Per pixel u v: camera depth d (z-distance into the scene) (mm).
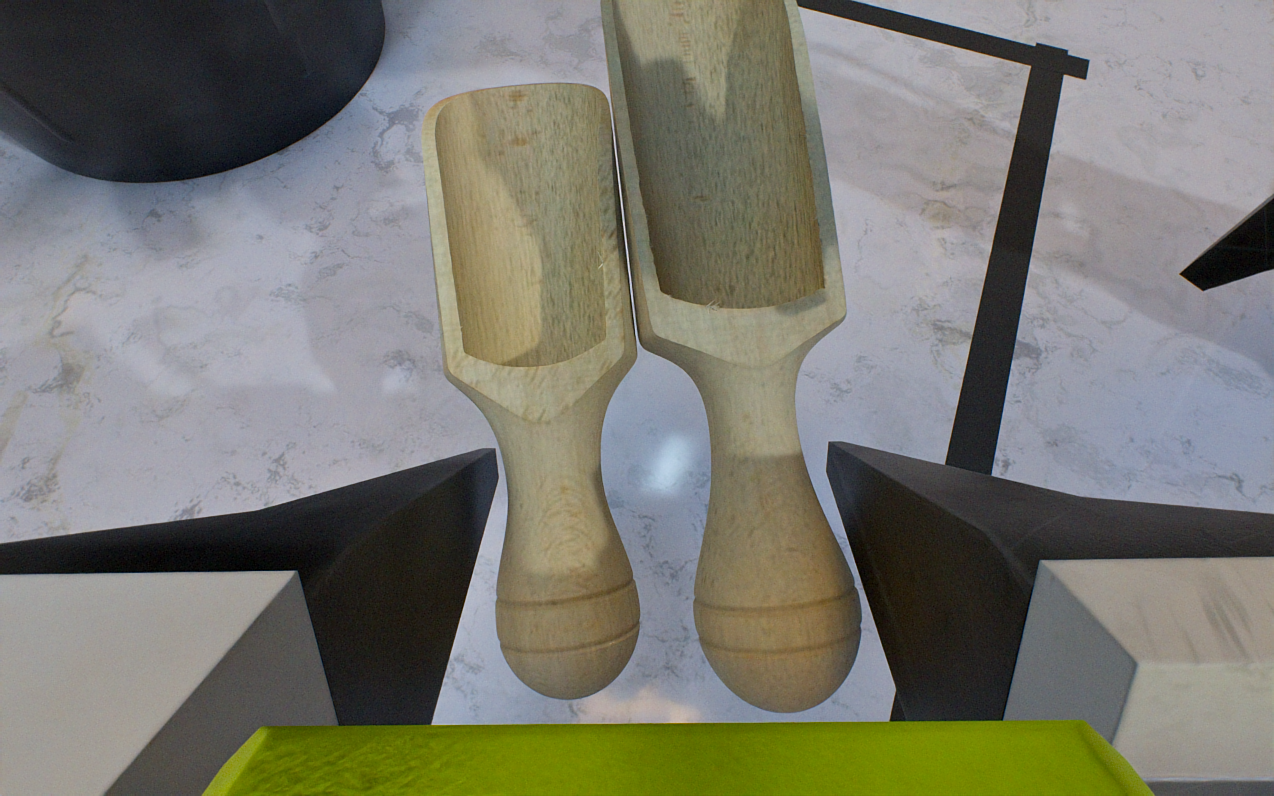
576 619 94
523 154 124
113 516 250
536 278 122
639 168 118
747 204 124
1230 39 378
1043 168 332
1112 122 347
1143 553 55
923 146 339
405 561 73
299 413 270
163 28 257
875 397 274
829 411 271
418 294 296
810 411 271
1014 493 73
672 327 100
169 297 295
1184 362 282
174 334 286
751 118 123
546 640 94
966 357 283
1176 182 328
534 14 385
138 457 261
